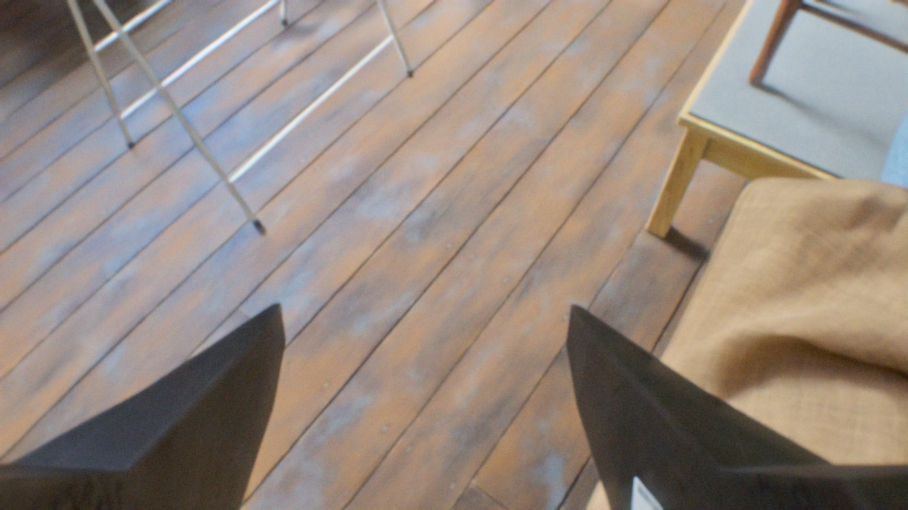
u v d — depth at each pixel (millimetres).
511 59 1640
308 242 1322
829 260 225
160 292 1264
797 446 76
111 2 1907
